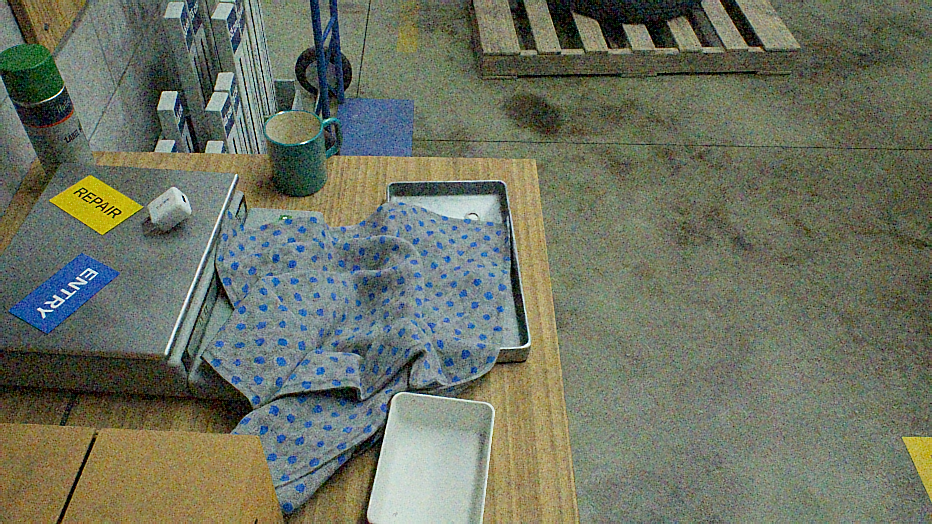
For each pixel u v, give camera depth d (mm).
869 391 2003
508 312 968
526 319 928
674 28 2996
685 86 2939
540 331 954
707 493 1789
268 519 691
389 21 3186
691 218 2432
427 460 823
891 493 1806
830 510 1771
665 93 2902
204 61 1596
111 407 858
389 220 1009
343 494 797
